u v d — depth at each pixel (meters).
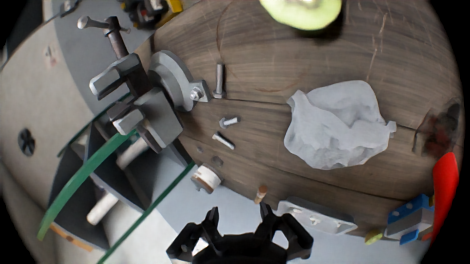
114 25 0.149
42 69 0.433
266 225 0.117
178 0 1.000
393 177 0.103
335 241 0.276
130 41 1.133
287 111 0.172
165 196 0.622
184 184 0.669
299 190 0.270
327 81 0.117
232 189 0.556
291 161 0.228
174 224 0.497
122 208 0.599
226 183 0.544
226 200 0.548
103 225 0.499
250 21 0.124
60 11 0.331
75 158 0.760
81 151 0.920
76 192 0.482
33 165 0.403
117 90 1.168
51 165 0.612
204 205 0.551
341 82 0.105
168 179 0.720
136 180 0.767
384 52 0.061
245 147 0.286
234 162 0.364
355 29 0.069
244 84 0.186
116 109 0.195
